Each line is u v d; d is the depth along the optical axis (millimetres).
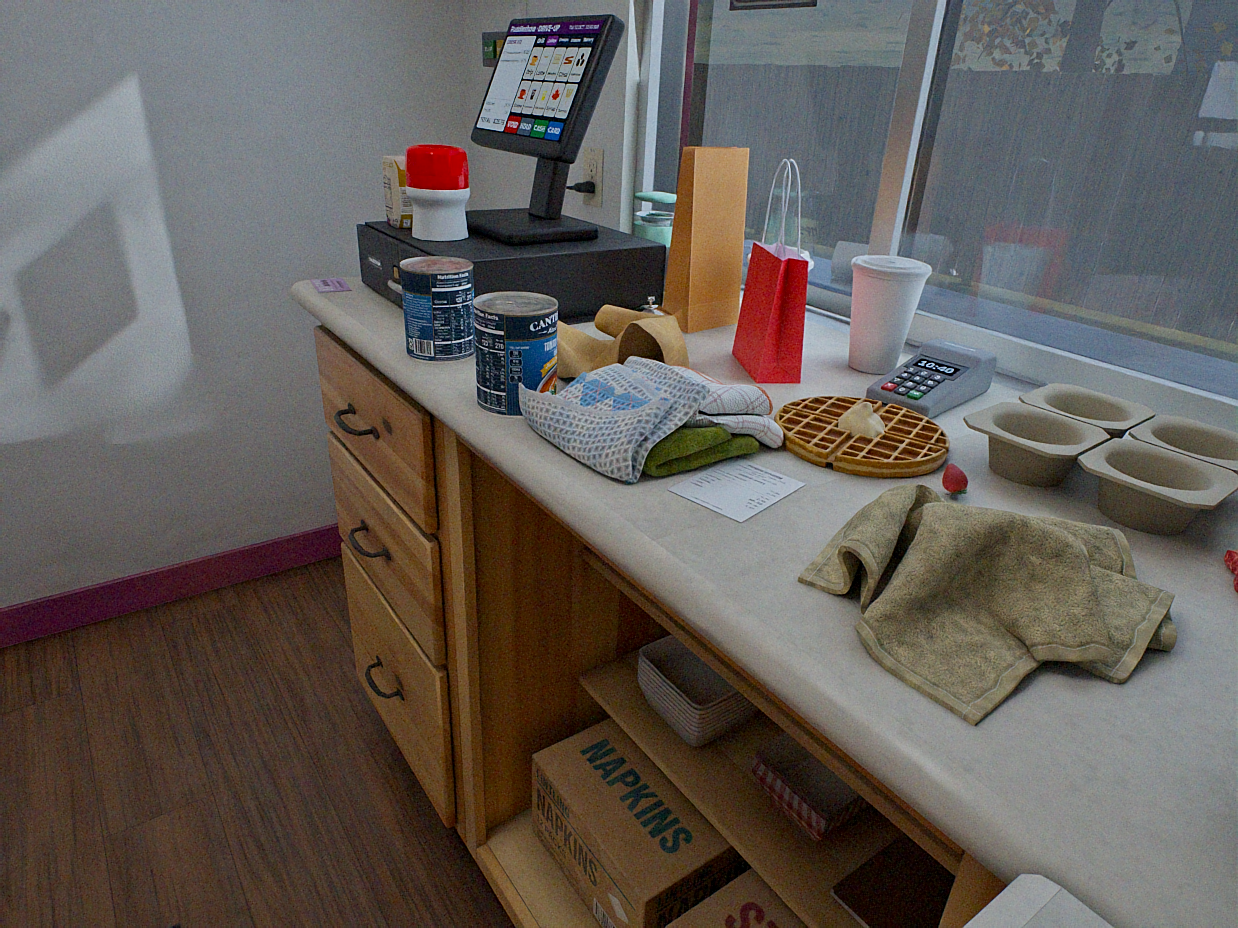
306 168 1862
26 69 1512
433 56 1932
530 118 1165
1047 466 734
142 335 1795
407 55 1897
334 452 1382
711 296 1160
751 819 1059
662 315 978
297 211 1886
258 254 1872
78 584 1917
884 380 931
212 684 1787
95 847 1406
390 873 1391
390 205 1218
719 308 1179
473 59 1939
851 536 544
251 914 1311
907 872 987
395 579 1244
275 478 2104
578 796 1177
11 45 1487
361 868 1396
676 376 763
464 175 1140
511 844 1292
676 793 1191
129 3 1563
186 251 1783
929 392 899
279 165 1826
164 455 1920
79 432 1795
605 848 1100
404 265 960
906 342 1172
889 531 549
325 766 1595
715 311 1175
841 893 956
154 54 1616
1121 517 687
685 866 1081
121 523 1922
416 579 1154
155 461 1913
